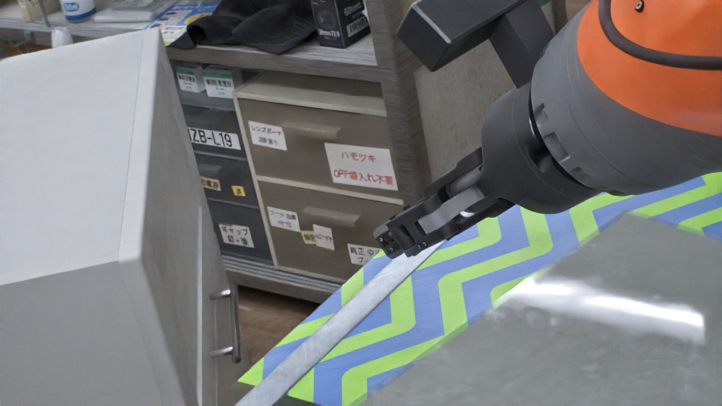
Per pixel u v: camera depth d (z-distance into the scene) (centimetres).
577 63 64.9
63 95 194.9
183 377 159.8
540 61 69.0
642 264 98.7
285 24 245.7
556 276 99.3
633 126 62.9
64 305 149.1
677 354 88.4
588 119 65.0
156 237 162.0
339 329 98.2
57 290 148.1
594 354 90.0
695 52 57.2
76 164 172.2
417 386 90.3
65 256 150.3
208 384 181.0
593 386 86.9
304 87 252.6
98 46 211.1
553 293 97.4
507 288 99.2
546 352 91.1
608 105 63.4
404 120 230.4
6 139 183.8
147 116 182.2
